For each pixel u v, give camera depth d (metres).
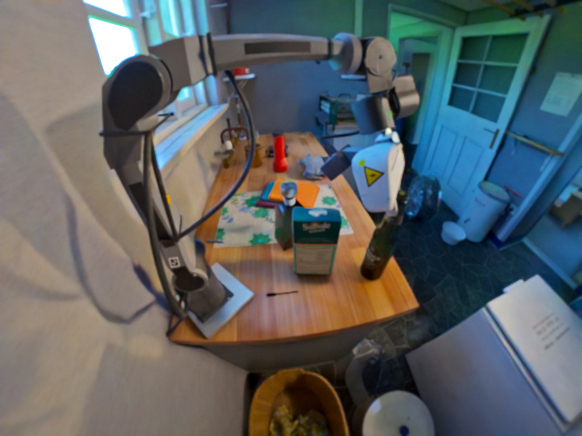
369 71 0.202
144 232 0.323
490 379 0.363
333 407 0.638
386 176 0.213
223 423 0.418
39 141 0.121
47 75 0.118
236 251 0.516
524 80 0.849
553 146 0.821
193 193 0.594
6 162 0.091
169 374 0.284
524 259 1.248
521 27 0.731
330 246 0.383
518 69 0.863
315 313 0.376
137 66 0.113
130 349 0.214
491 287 1.119
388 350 0.940
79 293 0.158
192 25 0.640
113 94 0.117
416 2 1.135
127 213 0.278
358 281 0.429
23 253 0.102
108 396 0.146
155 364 0.257
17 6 0.073
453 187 1.880
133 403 0.177
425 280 1.289
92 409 0.121
